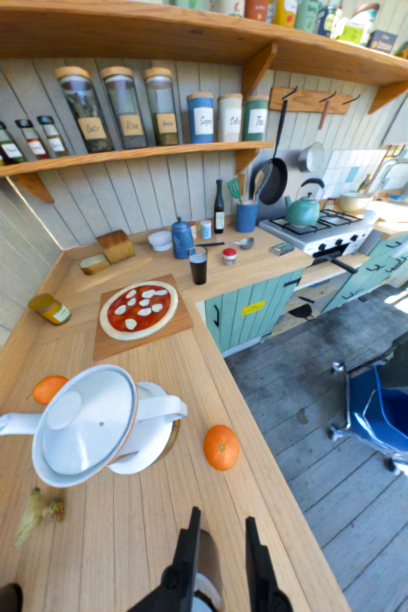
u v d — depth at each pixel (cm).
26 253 52.1
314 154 84.3
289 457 82.1
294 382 110.0
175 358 37.5
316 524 64.7
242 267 63.4
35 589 16.1
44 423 13.2
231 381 32.9
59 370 36.7
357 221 84.6
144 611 6.0
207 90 56.1
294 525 18.8
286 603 6.3
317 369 115.0
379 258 102.3
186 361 36.8
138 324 43.0
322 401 99.9
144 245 85.2
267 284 69.1
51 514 19.6
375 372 73.8
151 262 71.1
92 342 42.1
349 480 73.4
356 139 91.4
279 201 103.1
